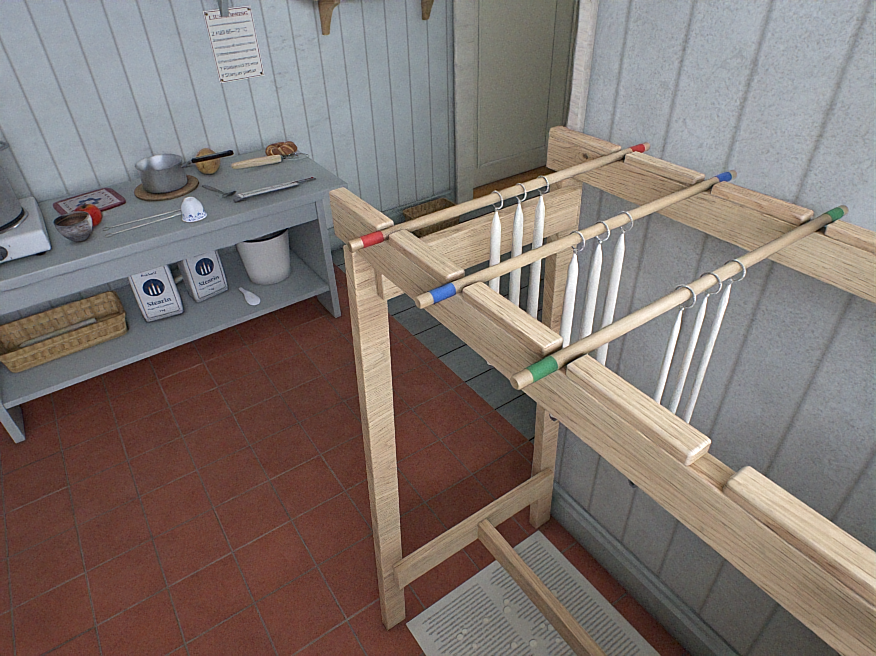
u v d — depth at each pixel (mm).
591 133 896
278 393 1794
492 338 490
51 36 1650
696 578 1067
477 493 1464
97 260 1536
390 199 2589
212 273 1956
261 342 2009
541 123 3032
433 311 566
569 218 851
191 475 1546
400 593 1150
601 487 1217
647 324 942
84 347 1783
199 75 1913
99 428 1701
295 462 1568
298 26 2015
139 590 1288
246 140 2102
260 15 1930
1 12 1566
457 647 1163
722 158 733
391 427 882
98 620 1237
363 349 769
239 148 2102
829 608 302
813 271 599
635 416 375
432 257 548
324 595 1263
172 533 1403
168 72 1858
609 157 744
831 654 871
